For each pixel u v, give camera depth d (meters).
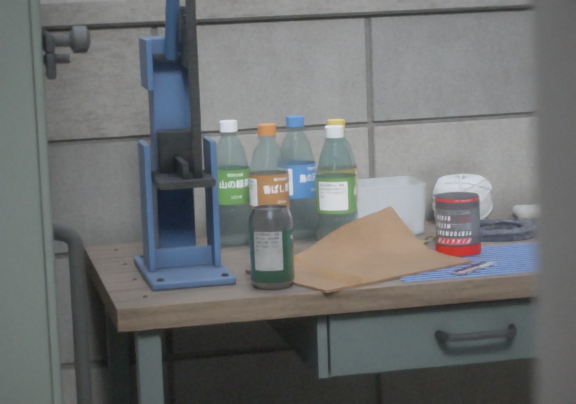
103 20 2.844
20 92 1.280
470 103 3.028
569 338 0.203
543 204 0.208
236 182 2.792
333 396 3.046
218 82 2.916
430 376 3.083
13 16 1.271
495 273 2.519
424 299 2.477
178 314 2.394
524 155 3.065
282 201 2.730
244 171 2.799
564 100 0.199
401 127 3.003
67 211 2.887
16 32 1.273
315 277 2.523
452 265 2.576
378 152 3.000
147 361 2.412
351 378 3.050
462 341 2.521
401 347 2.500
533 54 0.208
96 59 2.861
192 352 2.974
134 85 2.882
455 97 3.020
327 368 2.482
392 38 2.977
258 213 2.448
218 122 2.926
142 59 2.605
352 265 2.605
